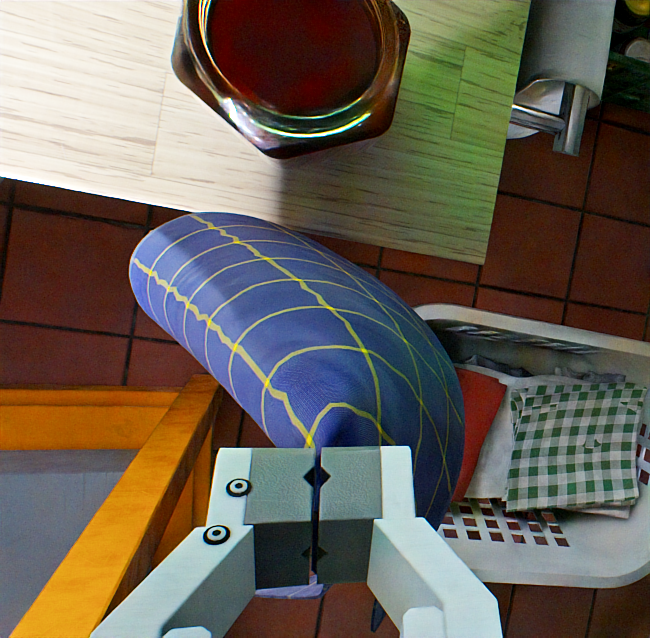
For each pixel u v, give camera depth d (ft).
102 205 3.507
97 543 1.784
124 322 3.597
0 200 3.367
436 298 4.124
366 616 4.206
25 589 2.887
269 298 0.673
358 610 4.185
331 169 1.115
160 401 3.298
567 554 3.869
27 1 0.959
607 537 4.073
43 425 3.119
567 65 1.462
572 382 4.028
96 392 3.206
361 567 0.442
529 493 3.857
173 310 0.792
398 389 0.617
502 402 3.878
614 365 4.274
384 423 0.555
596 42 1.458
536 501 3.854
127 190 1.024
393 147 1.143
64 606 1.498
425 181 1.166
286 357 0.558
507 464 3.867
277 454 0.430
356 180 1.129
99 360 3.581
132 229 3.561
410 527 0.418
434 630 0.374
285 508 0.407
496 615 0.389
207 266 0.796
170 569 0.364
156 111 1.025
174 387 3.395
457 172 1.182
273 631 4.033
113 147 1.012
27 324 3.468
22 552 2.868
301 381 0.521
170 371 3.695
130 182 1.025
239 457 0.422
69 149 0.995
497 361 4.281
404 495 0.432
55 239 3.455
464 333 4.182
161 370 3.681
